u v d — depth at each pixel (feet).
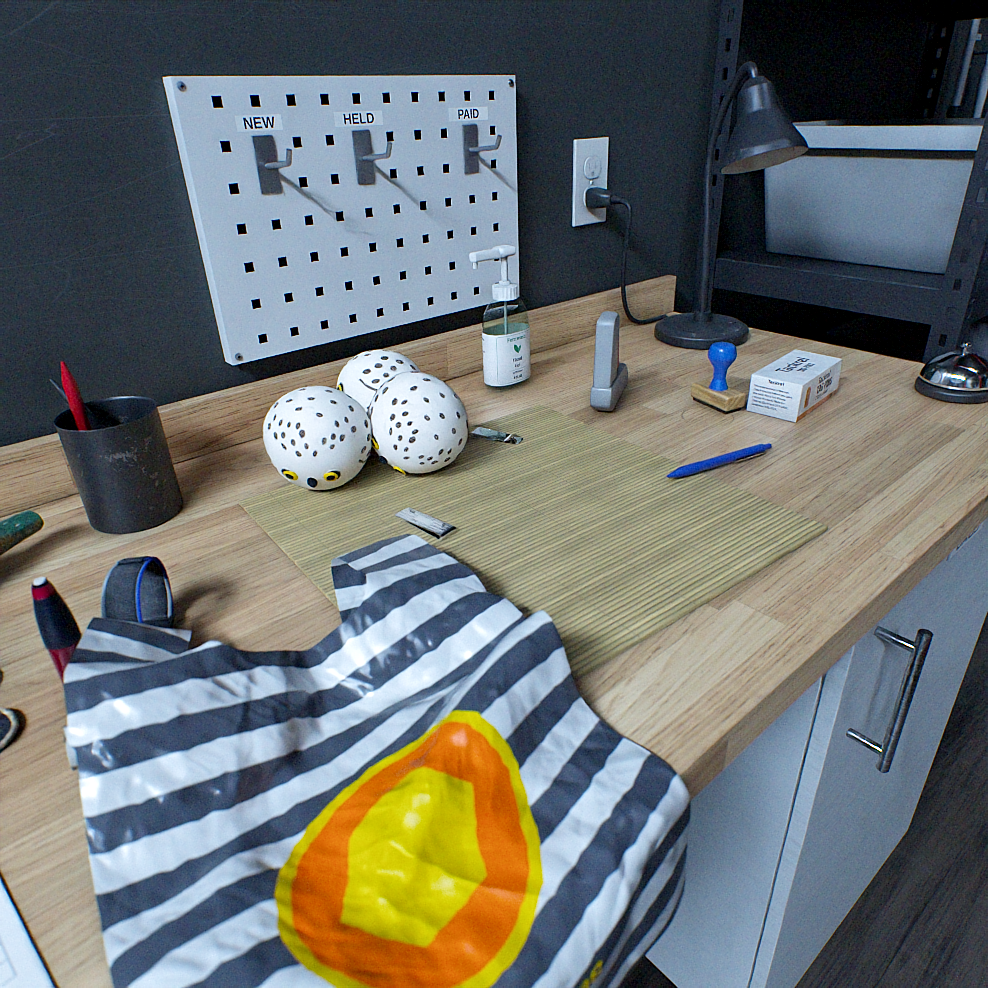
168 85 2.160
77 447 1.956
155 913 1.072
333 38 2.460
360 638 1.488
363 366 2.436
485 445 2.528
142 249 2.296
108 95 2.099
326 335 2.754
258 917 1.030
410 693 1.459
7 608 1.789
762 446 2.416
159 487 2.095
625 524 2.028
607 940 1.112
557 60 3.103
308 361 2.813
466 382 3.148
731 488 2.196
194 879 1.120
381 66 2.603
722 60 3.671
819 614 1.672
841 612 1.676
